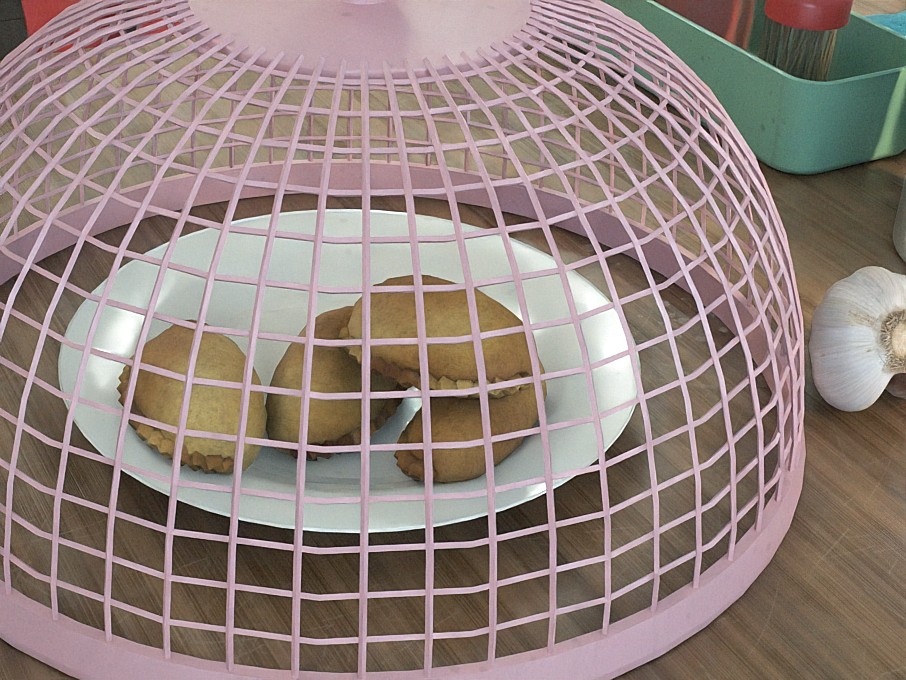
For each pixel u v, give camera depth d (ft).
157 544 1.583
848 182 2.452
